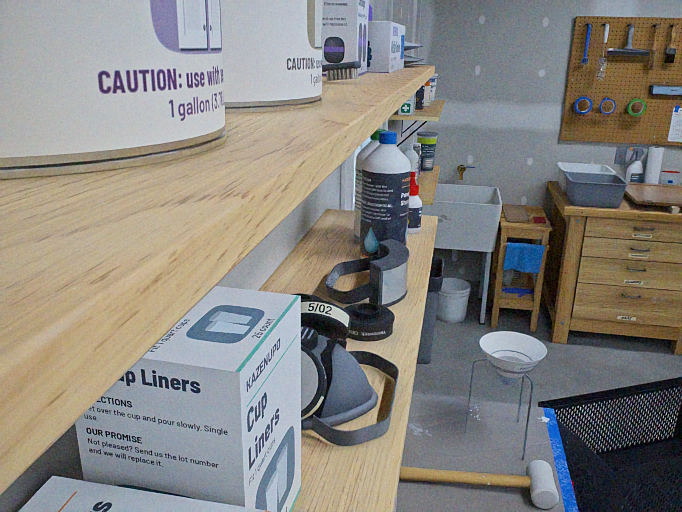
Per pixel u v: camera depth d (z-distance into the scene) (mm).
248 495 413
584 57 3894
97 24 195
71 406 100
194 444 402
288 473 505
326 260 1132
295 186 233
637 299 3669
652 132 3997
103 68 200
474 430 1476
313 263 1115
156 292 127
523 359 1404
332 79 687
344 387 650
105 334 109
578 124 4070
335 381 646
